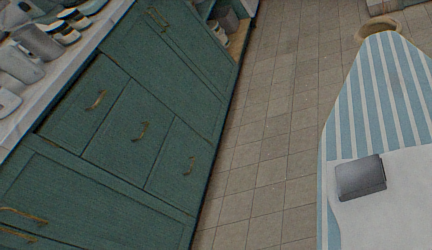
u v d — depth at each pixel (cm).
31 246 92.0
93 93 121.4
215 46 215.9
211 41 212.5
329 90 216.8
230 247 155.1
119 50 138.8
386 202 53.6
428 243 47.9
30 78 111.6
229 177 184.4
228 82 220.3
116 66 134.5
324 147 64.3
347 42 250.3
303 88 223.9
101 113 122.8
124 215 122.4
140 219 128.5
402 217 51.4
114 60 133.8
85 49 120.6
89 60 125.5
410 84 71.3
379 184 52.9
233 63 233.4
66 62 114.1
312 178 172.1
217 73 210.2
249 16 287.4
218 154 198.5
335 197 56.1
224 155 196.8
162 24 168.7
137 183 130.5
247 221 162.8
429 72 72.6
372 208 53.4
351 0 294.2
